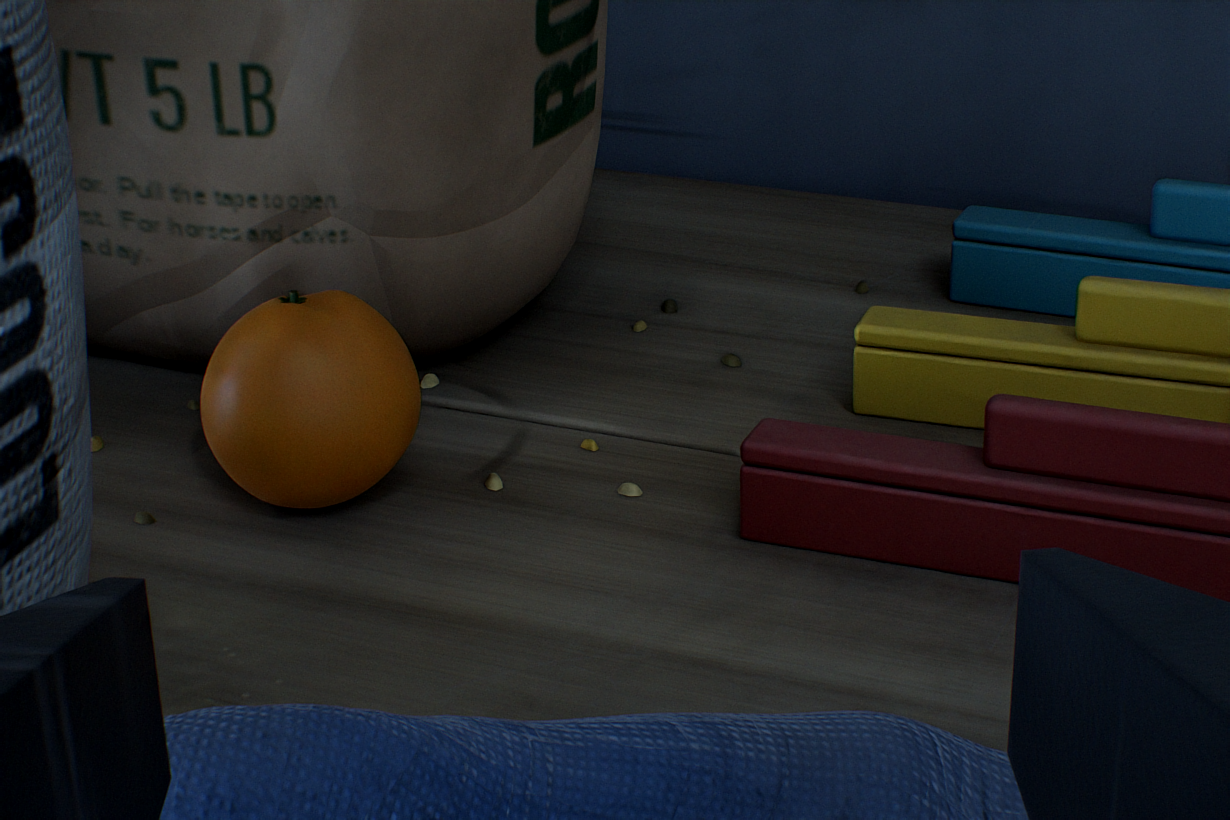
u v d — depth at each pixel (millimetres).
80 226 625
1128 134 748
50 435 413
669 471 587
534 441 605
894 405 610
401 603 527
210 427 552
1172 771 78
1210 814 75
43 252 402
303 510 572
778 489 542
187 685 497
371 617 522
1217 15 723
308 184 597
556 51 617
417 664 502
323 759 393
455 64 591
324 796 391
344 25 579
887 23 768
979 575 531
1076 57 746
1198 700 75
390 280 613
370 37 581
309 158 594
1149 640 81
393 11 579
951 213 759
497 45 596
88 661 88
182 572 544
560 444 603
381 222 603
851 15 772
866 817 424
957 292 685
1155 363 581
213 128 595
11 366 396
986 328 601
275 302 556
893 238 738
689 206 771
